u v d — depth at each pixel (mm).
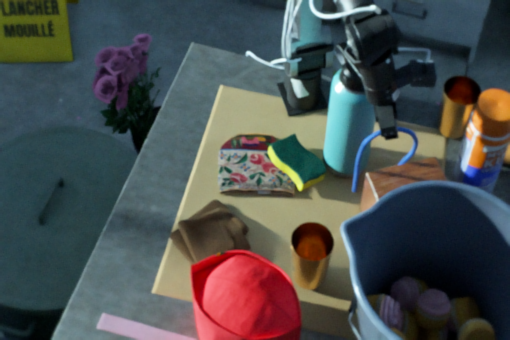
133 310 1600
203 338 1507
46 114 3050
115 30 3295
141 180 1771
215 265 1526
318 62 1790
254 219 1721
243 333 1427
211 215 1698
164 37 3279
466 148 1644
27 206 2101
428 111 1892
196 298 1487
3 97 3092
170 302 1611
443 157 1819
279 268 1498
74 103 3082
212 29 3308
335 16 1435
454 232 1499
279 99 1904
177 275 1644
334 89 1634
